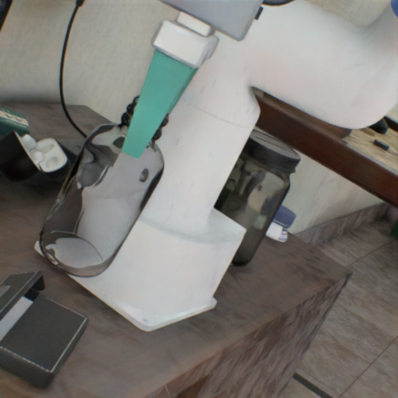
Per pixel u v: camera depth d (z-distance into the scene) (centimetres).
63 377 58.2
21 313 62.1
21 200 82.9
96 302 70.5
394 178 126.1
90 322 67.0
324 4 193.9
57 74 118.7
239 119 69.7
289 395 200.7
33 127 105.4
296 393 203.3
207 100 68.6
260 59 67.5
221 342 74.4
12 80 110.8
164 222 71.1
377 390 226.7
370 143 156.8
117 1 121.7
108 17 121.9
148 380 63.0
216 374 76.4
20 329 58.8
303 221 289.1
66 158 85.8
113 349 64.8
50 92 119.6
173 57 35.1
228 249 75.9
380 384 231.2
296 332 100.0
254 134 92.1
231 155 71.3
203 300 77.7
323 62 66.6
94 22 119.6
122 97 137.8
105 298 71.0
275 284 93.9
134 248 70.0
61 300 68.1
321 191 287.9
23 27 106.9
